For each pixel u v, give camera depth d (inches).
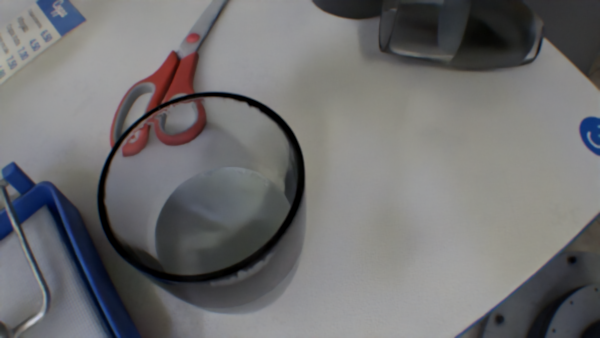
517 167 11.67
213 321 10.30
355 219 11.34
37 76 15.05
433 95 13.08
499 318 34.75
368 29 14.64
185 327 10.25
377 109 12.96
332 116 12.95
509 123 12.40
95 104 13.98
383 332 9.87
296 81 13.70
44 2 17.40
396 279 10.47
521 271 10.22
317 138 12.62
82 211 12.03
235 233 8.41
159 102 13.40
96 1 16.94
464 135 12.31
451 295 10.14
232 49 14.62
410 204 11.41
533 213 10.95
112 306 9.29
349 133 12.62
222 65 14.29
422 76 13.47
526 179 11.46
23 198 10.50
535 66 13.45
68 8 16.84
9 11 17.70
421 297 10.19
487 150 12.01
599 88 48.91
